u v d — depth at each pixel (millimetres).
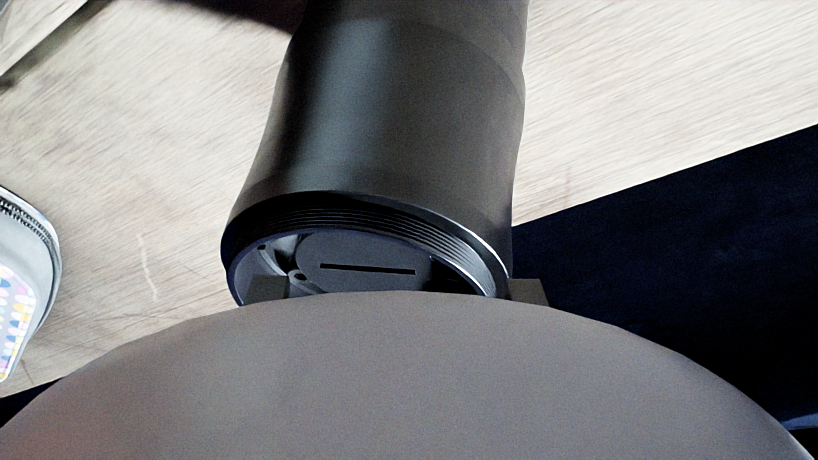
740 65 195
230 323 57
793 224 1589
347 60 141
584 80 206
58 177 277
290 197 124
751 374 2123
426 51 141
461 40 145
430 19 145
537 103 215
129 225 297
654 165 229
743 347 2012
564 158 232
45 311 345
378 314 56
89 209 291
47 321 379
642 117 214
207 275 319
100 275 332
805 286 1757
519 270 1867
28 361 425
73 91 238
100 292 345
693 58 195
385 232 120
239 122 239
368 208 122
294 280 155
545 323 57
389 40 142
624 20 189
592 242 1735
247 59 217
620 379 51
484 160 136
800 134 1387
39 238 293
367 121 130
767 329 1926
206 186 269
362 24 145
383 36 142
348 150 126
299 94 142
